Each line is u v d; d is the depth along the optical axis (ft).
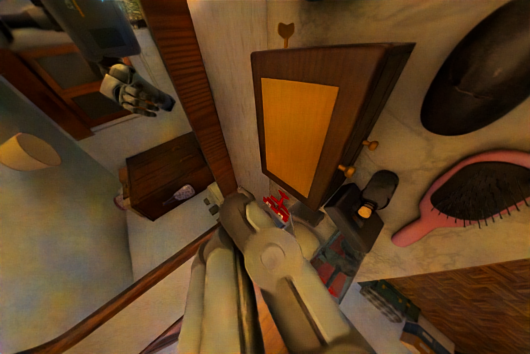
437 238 0.671
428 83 0.452
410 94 0.504
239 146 1.329
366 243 0.767
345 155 0.547
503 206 0.407
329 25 0.582
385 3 0.428
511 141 0.371
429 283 3.524
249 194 0.179
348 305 5.186
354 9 0.494
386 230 0.899
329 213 0.845
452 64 0.333
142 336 2.246
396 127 0.594
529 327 2.216
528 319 2.184
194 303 0.171
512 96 0.280
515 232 0.444
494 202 0.418
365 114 0.429
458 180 0.473
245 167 1.566
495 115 0.316
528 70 0.248
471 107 0.331
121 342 1.872
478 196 0.444
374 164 0.756
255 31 0.840
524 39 0.235
